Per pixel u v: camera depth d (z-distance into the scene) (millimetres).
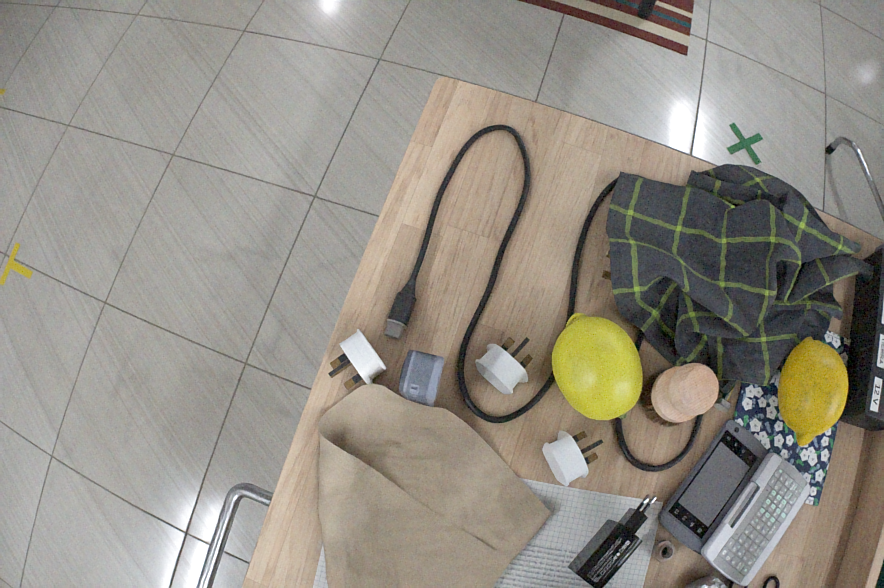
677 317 579
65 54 1760
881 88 1690
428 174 624
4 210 1597
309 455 549
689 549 517
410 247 603
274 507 536
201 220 1567
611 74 1677
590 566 472
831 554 505
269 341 1476
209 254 1540
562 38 1714
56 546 1321
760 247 551
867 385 503
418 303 588
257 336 1480
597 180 621
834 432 538
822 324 570
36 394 1438
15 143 1666
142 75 1712
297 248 1540
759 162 1595
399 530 526
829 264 553
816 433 493
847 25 1768
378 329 581
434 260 599
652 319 568
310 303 1501
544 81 1669
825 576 498
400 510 531
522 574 516
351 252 1535
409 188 620
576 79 1671
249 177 1601
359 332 534
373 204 1570
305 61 1701
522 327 580
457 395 563
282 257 1535
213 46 1731
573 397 512
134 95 1691
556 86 1664
